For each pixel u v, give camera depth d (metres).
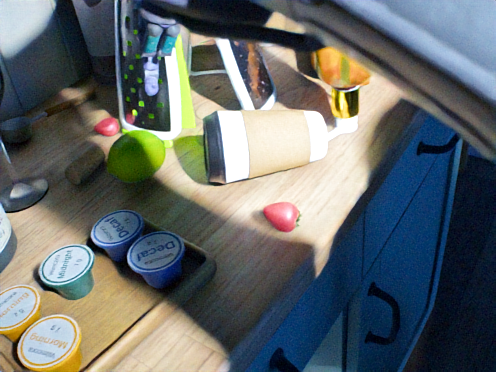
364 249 0.560
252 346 0.318
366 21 0.106
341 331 0.660
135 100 0.514
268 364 0.417
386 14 0.103
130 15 0.474
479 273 1.430
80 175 0.470
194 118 0.559
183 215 0.421
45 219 0.442
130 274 0.365
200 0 0.144
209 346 0.310
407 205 0.681
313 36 0.133
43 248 0.409
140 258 0.339
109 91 0.655
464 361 1.204
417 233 0.839
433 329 1.300
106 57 0.637
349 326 0.661
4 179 0.510
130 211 0.384
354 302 0.624
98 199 0.457
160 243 0.349
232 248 0.381
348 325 0.661
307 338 0.482
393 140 0.472
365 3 0.105
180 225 0.411
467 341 1.250
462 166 1.810
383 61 0.118
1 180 0.509
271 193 0.430
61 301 0.350
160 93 0.494
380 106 0.528
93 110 0.614
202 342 0.313
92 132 0.567
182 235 0.401
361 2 0.106
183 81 0.522
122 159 0.439
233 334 0.316
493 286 1.382
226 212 0.417
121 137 0.451
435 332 1.291
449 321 1.312
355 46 0.122
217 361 0.300
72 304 0.347
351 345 0.684
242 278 0.355
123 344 0.301
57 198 0.467
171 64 0.476
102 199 0.456
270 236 0.386
